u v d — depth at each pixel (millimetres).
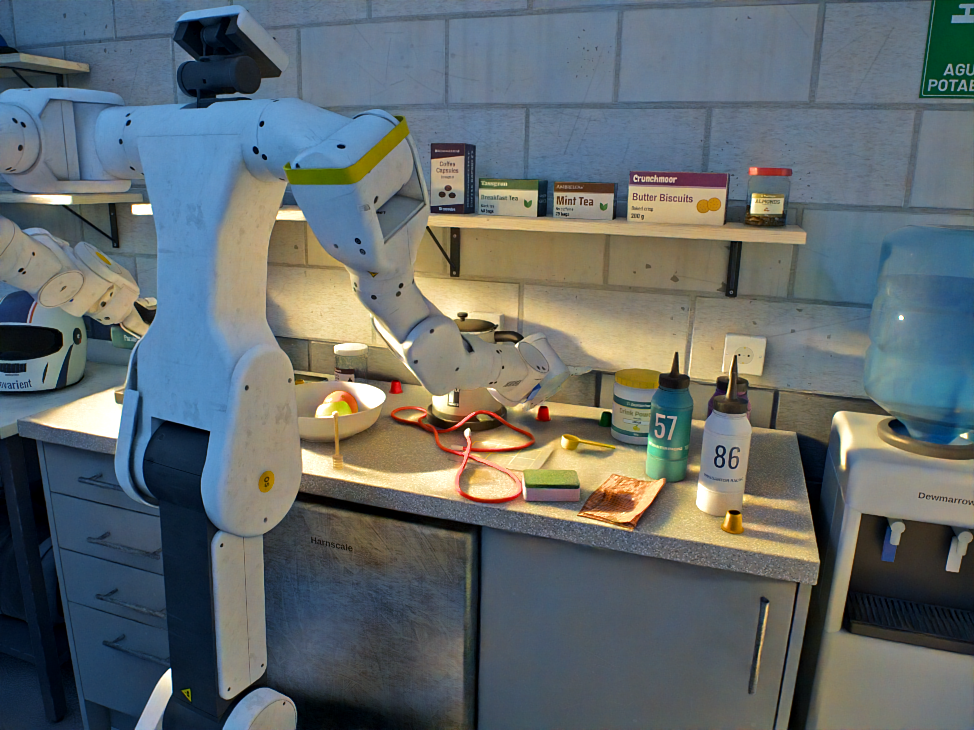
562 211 1491
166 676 1106
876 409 1519
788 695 1138
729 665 1160
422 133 1715
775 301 1540
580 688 1266
